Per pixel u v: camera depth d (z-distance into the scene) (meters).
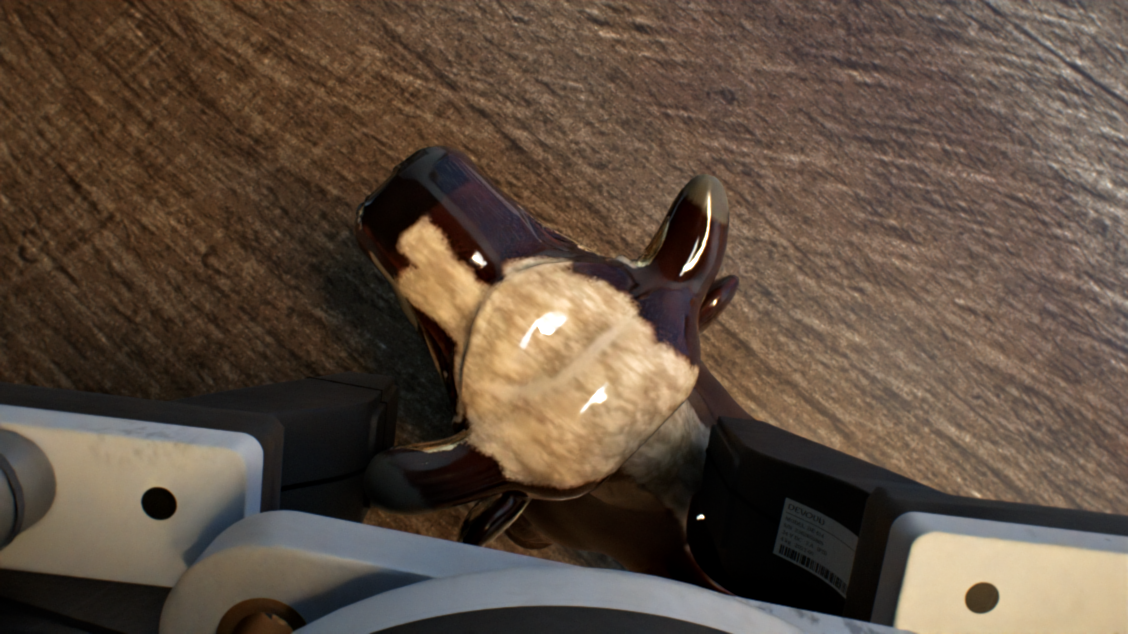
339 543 0.051
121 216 0.238
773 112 0.256
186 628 0.050
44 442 0.067
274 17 0.253
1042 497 0.236
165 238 0.237
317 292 0.237
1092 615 0.070
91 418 0.070
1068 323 0.247
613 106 0.253
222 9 0.253
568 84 0.254
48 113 0.243
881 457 0.236
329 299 0.236
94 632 0.062
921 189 0.253
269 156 0.244
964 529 0.070
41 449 0.067
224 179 0.242
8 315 0.231
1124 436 0.241
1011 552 0.069
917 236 0.250
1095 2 0.270
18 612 0.063
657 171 0.250
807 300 0.244
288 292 0.236
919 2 0.266
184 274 0.236
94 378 0.228
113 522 0.068
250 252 0.238
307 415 0.114
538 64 0.255
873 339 0.243
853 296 0.245
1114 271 0.251
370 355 0.234
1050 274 0.250
